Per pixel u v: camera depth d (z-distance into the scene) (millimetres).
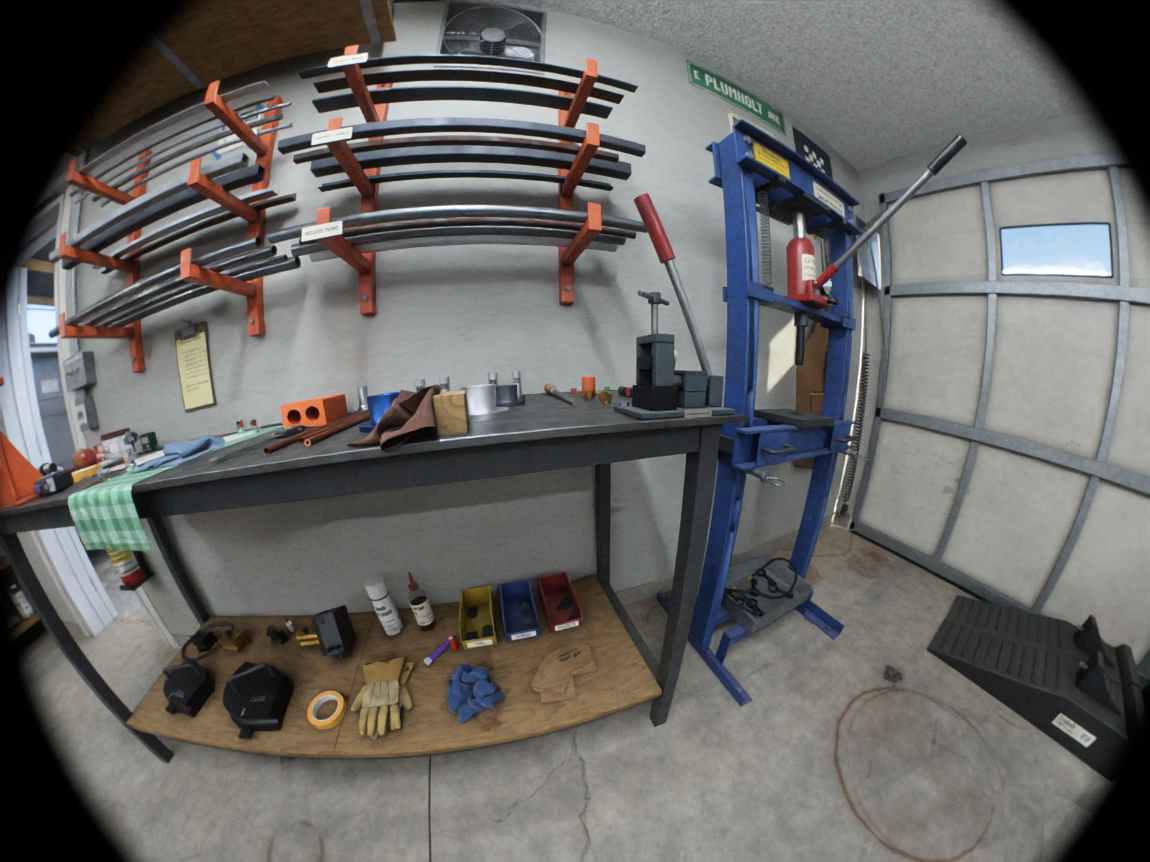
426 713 549
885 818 293
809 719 634
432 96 429
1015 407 649
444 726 526
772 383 1187
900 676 652
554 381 885
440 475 345
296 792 357
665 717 706
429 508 857
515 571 1016
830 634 921
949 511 1003
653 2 420
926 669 630
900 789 339
